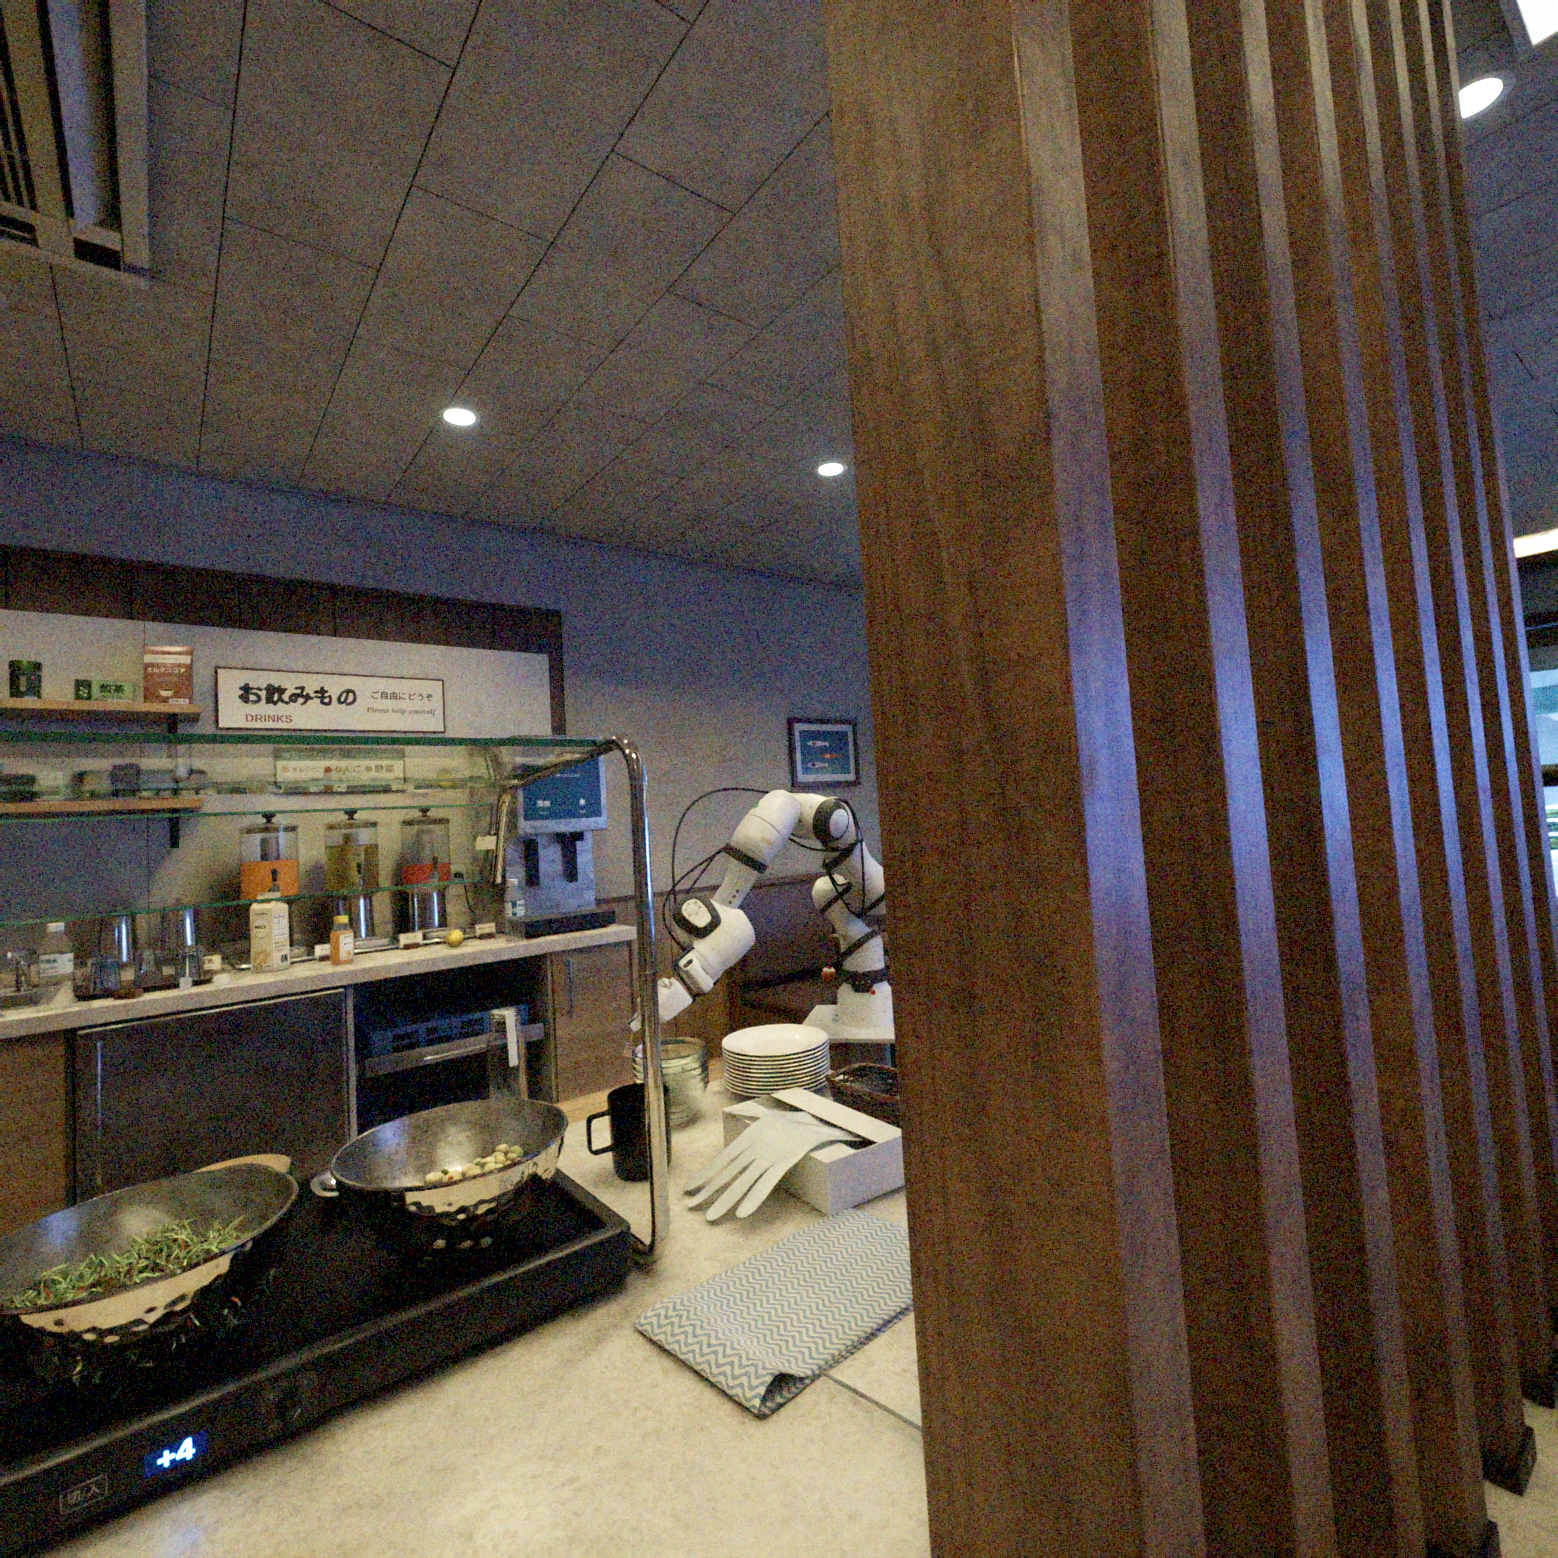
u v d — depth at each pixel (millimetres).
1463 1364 413
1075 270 261
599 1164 1094
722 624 4107
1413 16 636
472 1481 568
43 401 2296
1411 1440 358
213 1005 2113
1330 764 367
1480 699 609
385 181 1607
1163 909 316
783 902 4034
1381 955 421
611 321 2094
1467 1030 470
